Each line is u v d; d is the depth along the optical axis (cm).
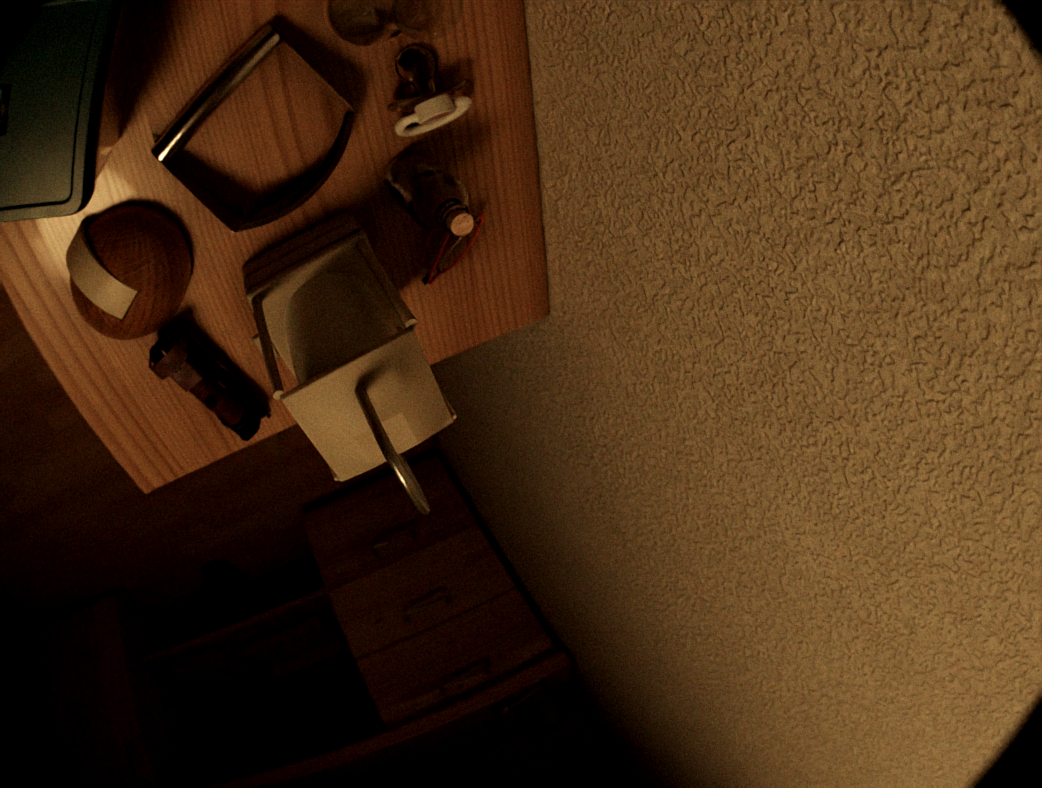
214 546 168.9
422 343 50.6
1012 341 14.9
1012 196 12.7
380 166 38.4
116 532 142.6
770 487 34.4
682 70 25.9
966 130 13.4
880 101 16.5
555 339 58.5
